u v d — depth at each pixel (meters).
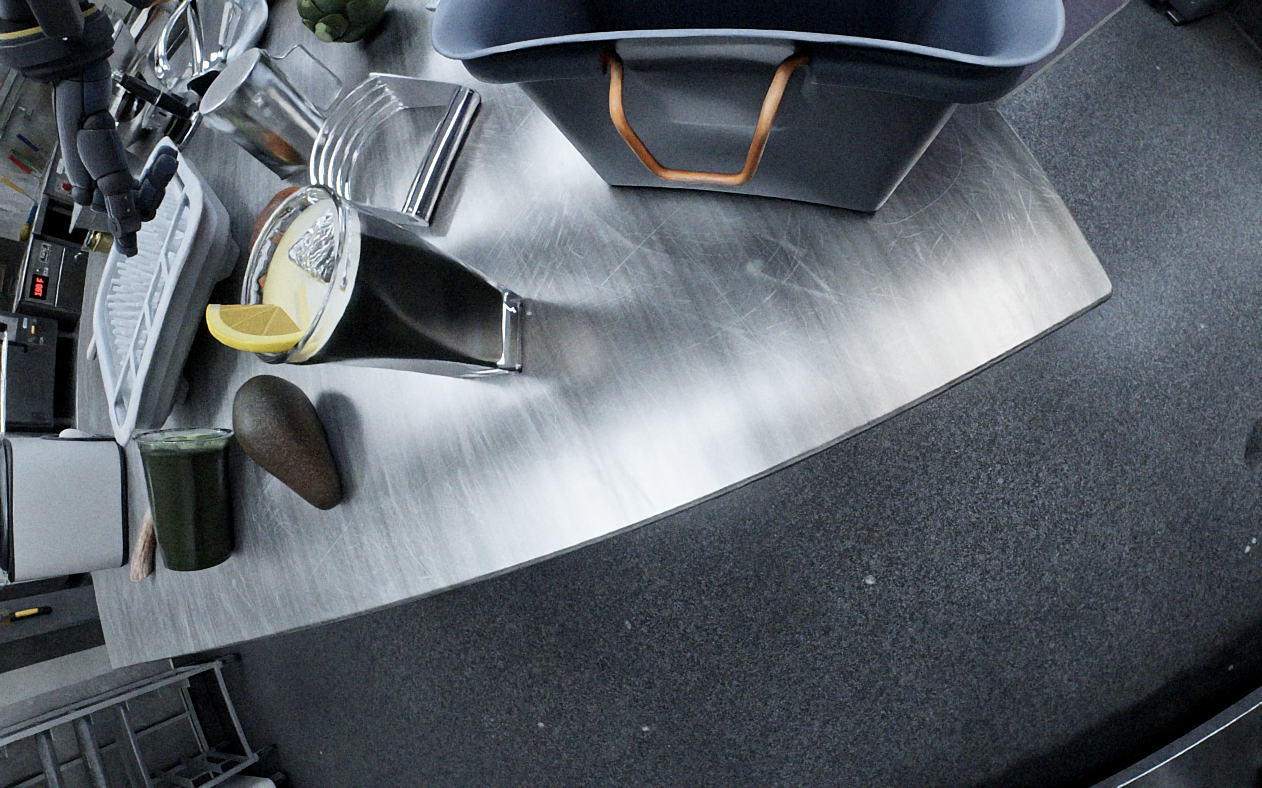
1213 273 0.715
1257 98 0.658
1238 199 0.688
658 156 0.208
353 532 0.285
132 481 0.433
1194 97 0.736
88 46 0.125
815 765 0.898
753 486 1.033
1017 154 0.193
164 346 0.317
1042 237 0.186
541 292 0.261
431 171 0.275
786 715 0.940
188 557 0.276
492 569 0.251
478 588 1.199
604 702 1.066
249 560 0.324
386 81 0.279
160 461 0.261
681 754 0.994
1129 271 0.802
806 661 0.947
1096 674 0.721
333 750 1.327
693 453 0.228
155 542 0.397
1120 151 0.819
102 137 0.155
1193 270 0.737
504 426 0.258
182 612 0.367
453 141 0.280
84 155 0.151
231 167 0.414
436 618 1.231
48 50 0.109
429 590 0.263
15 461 0.297
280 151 0.317
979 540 0.870
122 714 0.942
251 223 0.374
